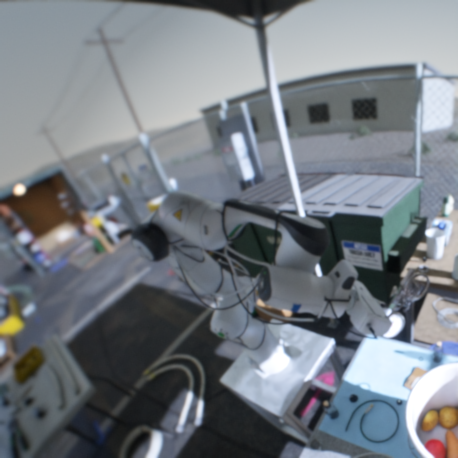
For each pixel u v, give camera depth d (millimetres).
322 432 729
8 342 1554
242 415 1464
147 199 3311
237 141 1939
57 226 4693
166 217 377
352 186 1707
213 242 427
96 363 1633
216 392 1567
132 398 1438
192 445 1270
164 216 376
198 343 1889
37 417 525
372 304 566
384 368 905
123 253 3446
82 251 3819
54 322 2038
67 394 650
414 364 918
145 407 1404
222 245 456
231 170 2169
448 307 1986
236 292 458
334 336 1982
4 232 2428
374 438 722
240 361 948
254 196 1714
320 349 1006
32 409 557
